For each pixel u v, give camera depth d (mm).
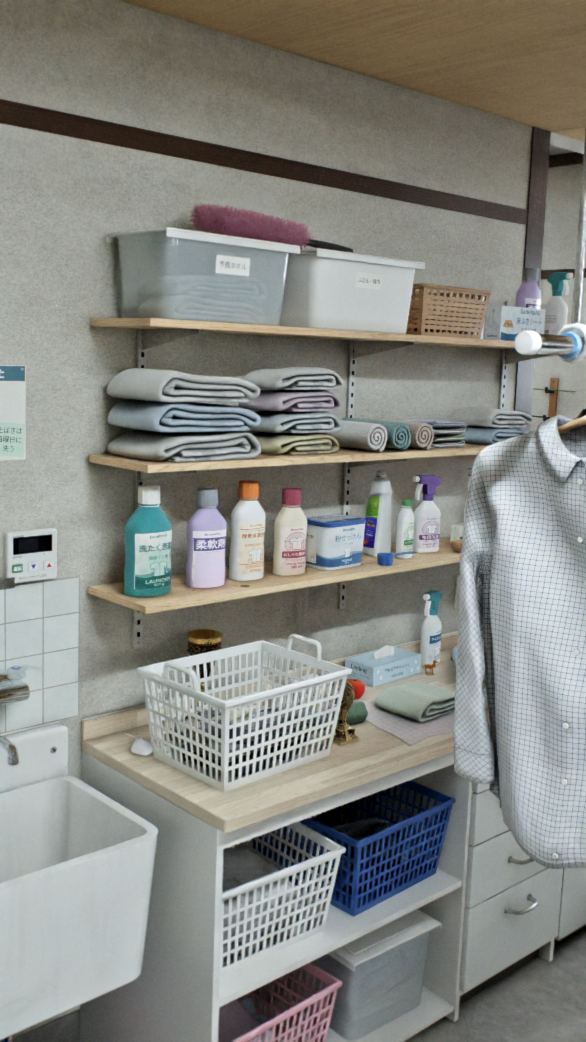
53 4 2271
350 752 2554
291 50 2710
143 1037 2457
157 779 2349
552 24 2428
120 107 2416
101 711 2606
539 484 1754
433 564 3007
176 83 2509
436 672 3241
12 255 2285
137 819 2279
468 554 1851
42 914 2039
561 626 1742
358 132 2935
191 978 2290
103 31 2361
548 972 3130
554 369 5644
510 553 1770
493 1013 2922
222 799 2256
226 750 2266
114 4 2370
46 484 2416
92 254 2418
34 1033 2594
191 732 2341
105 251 2440
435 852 2822
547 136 3518
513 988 3043
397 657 3177
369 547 3032
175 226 2562
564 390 5550
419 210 3147
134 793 2409
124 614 2614
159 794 2330
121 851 2143
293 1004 2848
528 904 3024
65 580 2484
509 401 3581
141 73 2441
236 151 2652
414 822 2706
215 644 2640
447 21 2435
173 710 2741
